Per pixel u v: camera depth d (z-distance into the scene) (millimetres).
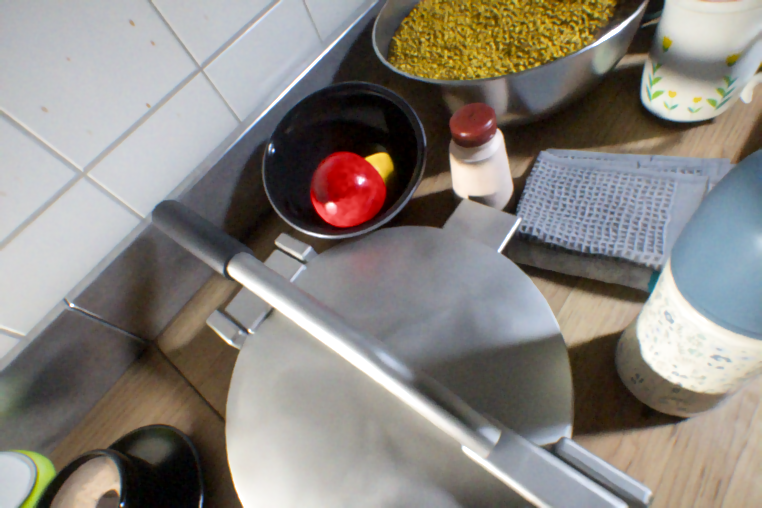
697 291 163
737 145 360
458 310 305
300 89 470
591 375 298
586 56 335
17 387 362
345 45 495
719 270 147
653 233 312
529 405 258
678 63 341
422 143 373
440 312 308
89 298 380
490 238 335
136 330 429
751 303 144
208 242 308
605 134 411
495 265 320
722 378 201
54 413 396
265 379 327
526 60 377
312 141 443
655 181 337
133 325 424
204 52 395
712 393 220
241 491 287
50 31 306
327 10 483
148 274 415
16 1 286
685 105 364
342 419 287
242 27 414
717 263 147
